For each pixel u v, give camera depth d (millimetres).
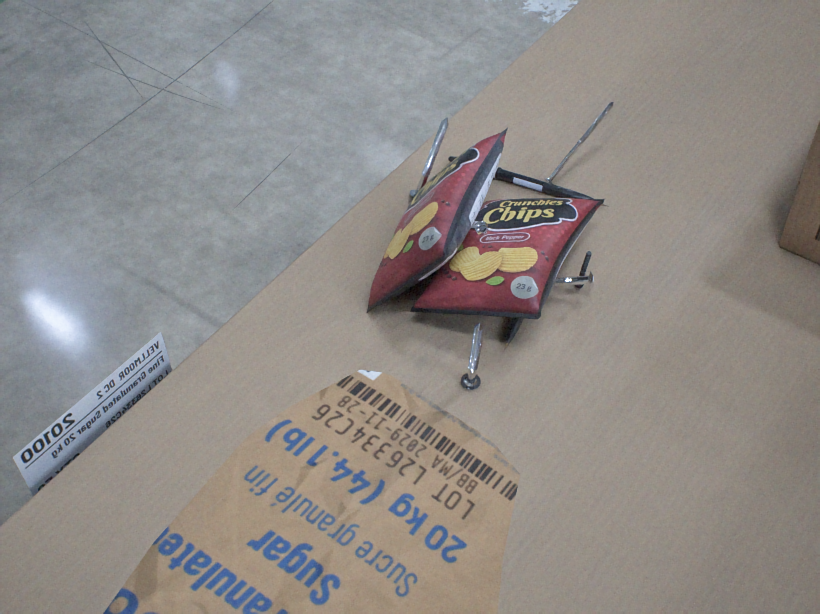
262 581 776
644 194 1034
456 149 1084
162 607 766
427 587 770
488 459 841
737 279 960
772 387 881
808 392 877
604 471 832
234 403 883
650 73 1157
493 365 902
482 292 885
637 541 792
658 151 1074
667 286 956
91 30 2005
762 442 846
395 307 947
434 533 798
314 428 863
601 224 1009
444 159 1074
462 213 896
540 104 1127
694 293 950
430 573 777
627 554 786
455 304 897
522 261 889
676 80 1148
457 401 879
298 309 948
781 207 1018
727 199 1027
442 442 852
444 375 897
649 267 972
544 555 787
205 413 877
